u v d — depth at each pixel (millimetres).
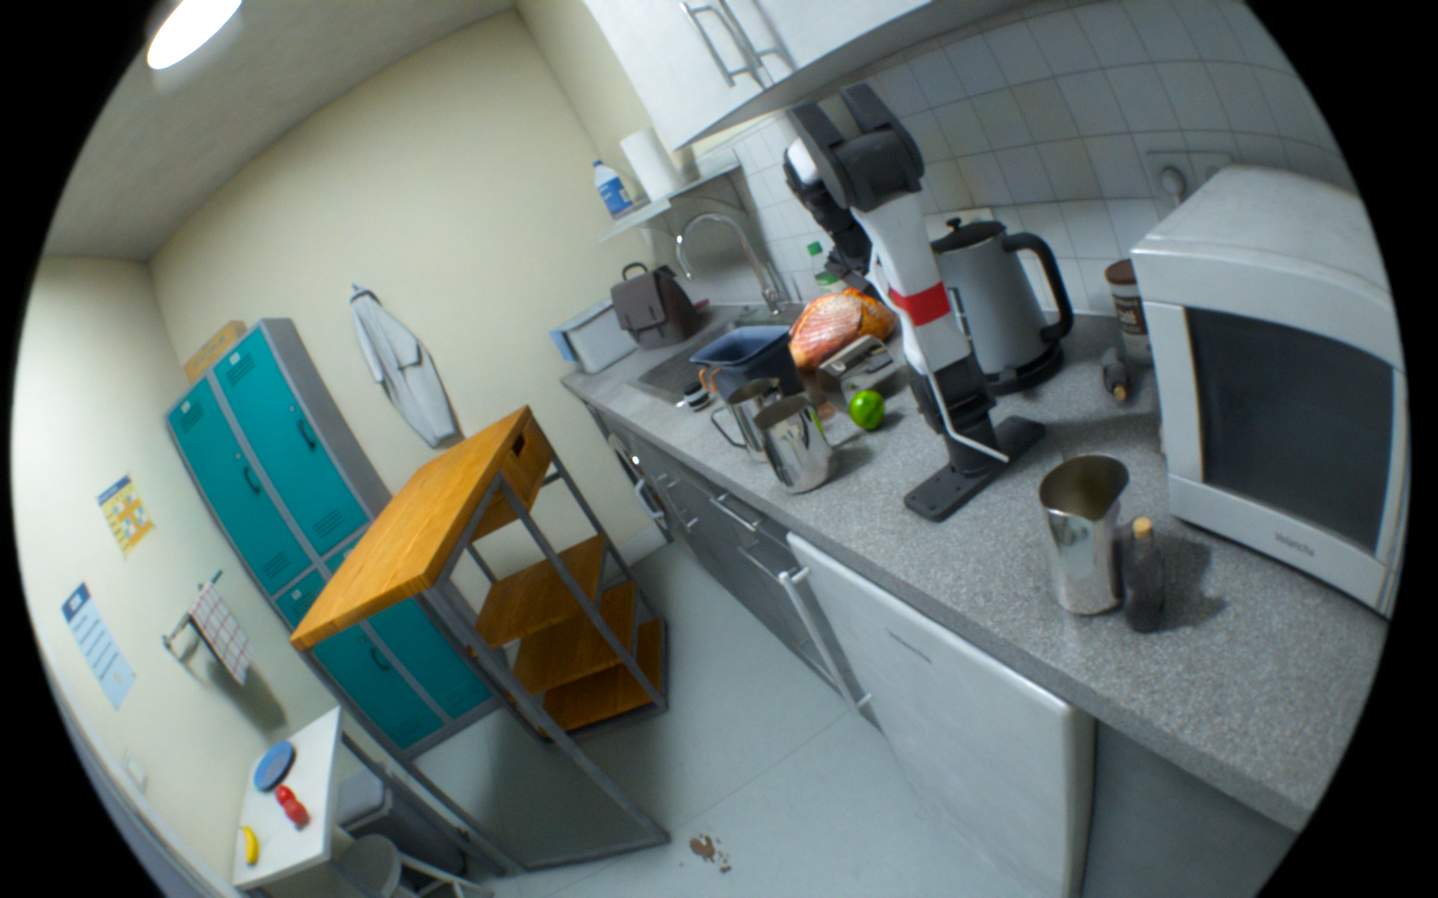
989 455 687
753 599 1791
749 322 1942
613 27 1073
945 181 1039
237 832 927
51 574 589
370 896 878
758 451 1015
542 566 2212
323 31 1377
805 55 714
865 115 546
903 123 1029
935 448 815
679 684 2079
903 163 539
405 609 2179
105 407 1191
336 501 2010
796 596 920
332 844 1346
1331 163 245
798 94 1113
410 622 2195
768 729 1719
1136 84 544
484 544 2713
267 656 1740
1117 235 760
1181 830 372
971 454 687
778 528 1114
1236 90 374
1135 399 660
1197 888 338
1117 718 374
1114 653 406
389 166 2216
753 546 1299
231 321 1815
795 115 561
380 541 1504
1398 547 133
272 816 954
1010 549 582
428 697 2270
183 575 1422
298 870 783
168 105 913
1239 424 346
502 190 2435
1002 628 503
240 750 1223
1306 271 210
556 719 2079
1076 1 524
